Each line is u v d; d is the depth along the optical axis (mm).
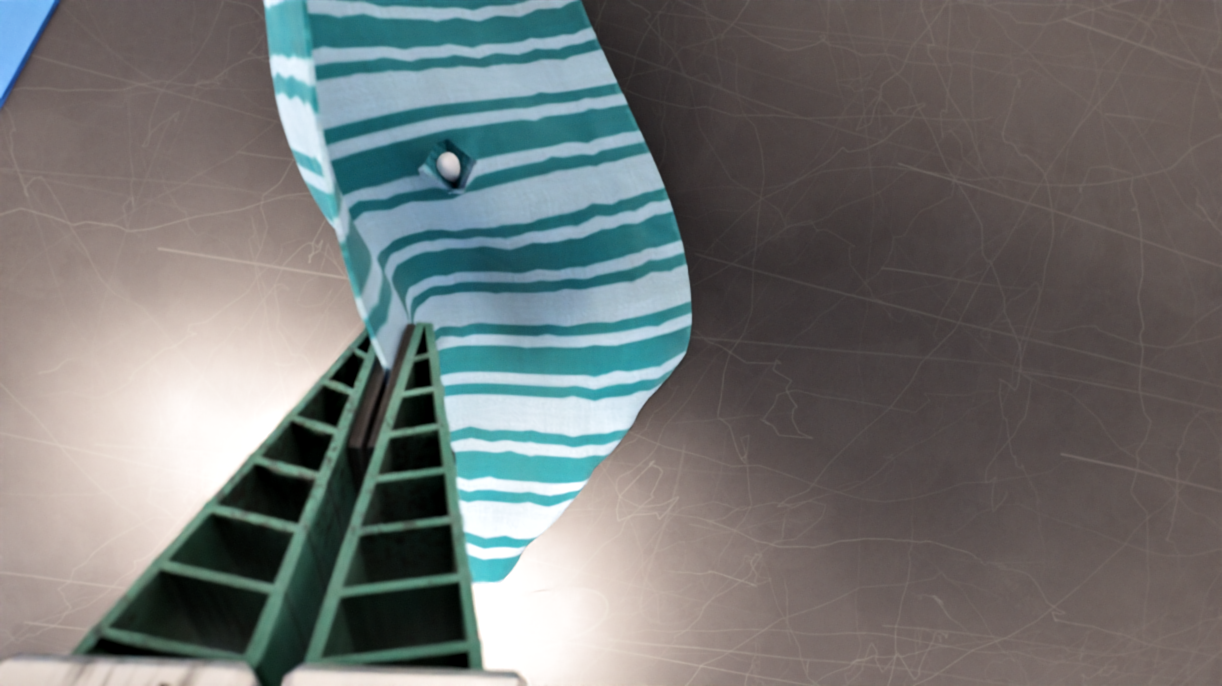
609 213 204
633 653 243
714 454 234
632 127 213
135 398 227
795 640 244
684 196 222
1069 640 246
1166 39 219
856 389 232
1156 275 229
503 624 240
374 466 103
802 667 245
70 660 73
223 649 99
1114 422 236
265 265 222
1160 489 239
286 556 90
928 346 231
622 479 234
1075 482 238
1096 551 242
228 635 96
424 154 173
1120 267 229
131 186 218
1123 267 229
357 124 171
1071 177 224
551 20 211
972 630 245
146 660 75
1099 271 229
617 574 239
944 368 232
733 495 236
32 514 232
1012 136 222
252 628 93
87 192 218
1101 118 222
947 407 234
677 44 216
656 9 215
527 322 214
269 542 96
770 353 230
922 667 246
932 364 231
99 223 220
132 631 84
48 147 216
